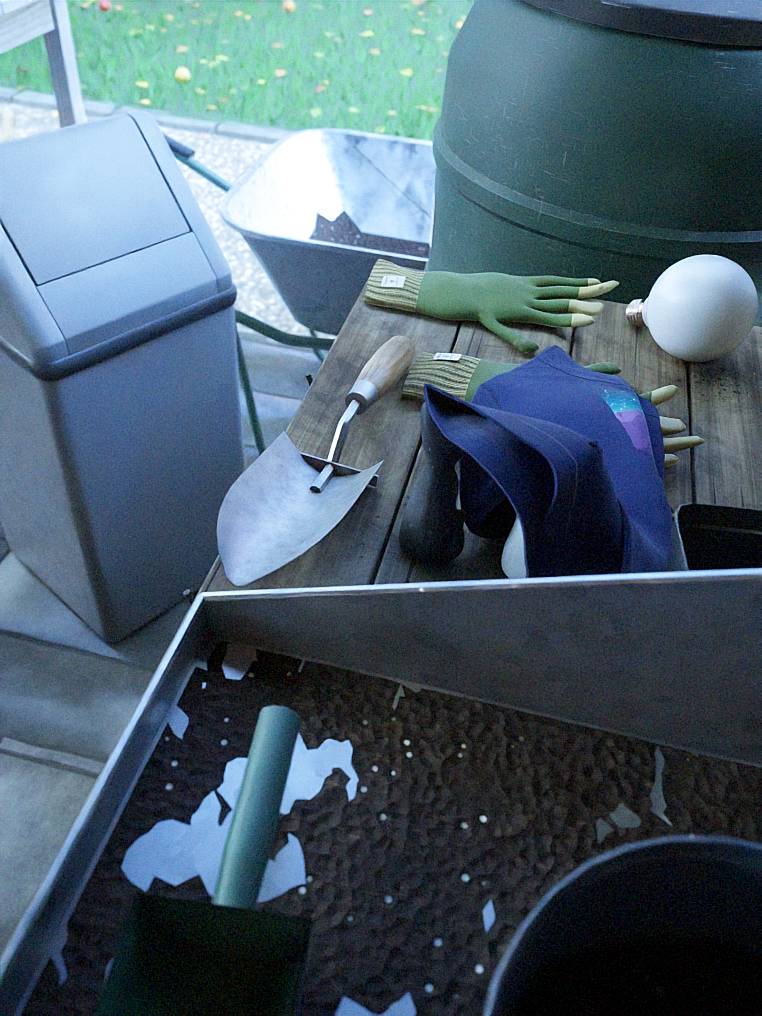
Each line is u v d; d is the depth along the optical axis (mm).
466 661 485
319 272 1621
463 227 1015
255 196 1757
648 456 630
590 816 453
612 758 479
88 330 1194
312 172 1973
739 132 819
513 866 430
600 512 517
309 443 676
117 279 1227
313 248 1551
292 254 1597
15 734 1452
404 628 479
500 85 892
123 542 1464
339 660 513
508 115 891
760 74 804
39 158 1180
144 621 1617
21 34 1748
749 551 527
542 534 500
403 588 457
